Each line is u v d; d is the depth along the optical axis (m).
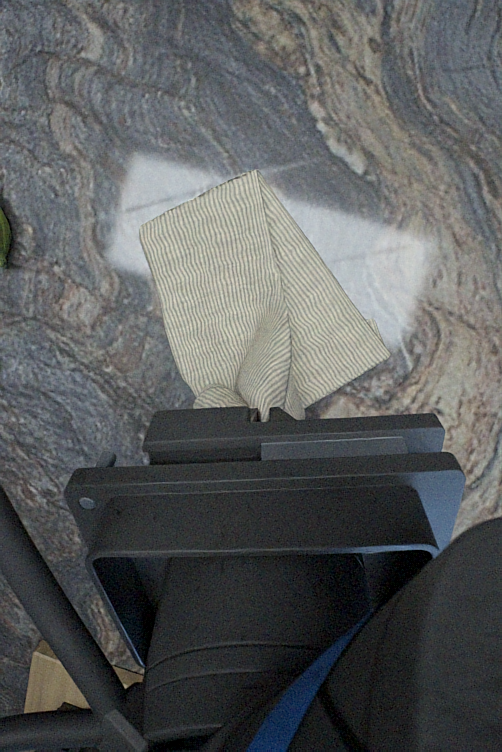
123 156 0.253
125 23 0.241
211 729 0.068
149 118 0.248
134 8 0.239
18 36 0.246
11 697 0.318
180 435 0.126
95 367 0.272
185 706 0.072
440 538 0.115
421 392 0.259
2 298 0.271
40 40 0.246
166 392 0.271
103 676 0.077
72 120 0.252
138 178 0.254
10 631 0.307
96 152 0.253
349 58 0.235
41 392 0.277
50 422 0.280
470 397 0.258
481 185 0.240
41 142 0.255
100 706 0.075
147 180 0.254
